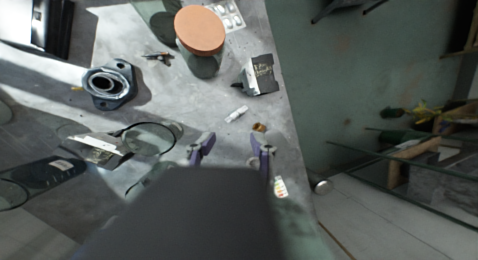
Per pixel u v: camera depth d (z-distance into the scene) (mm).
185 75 252
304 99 1336
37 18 167
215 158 322
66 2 181
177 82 253
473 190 782
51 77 209
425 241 850
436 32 1481
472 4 1482
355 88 1448
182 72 250
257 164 313
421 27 1411
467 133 1770
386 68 1467
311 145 1549
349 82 1405
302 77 1257
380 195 1229
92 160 211
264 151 88
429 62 1596
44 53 188
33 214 263
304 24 1114
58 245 280
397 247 856
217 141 310
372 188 1322
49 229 279
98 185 276
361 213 1116
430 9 1369
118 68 215
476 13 1311
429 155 1094
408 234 906
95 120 240
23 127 219
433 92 1785
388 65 1461
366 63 1383
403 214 1031
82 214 286
